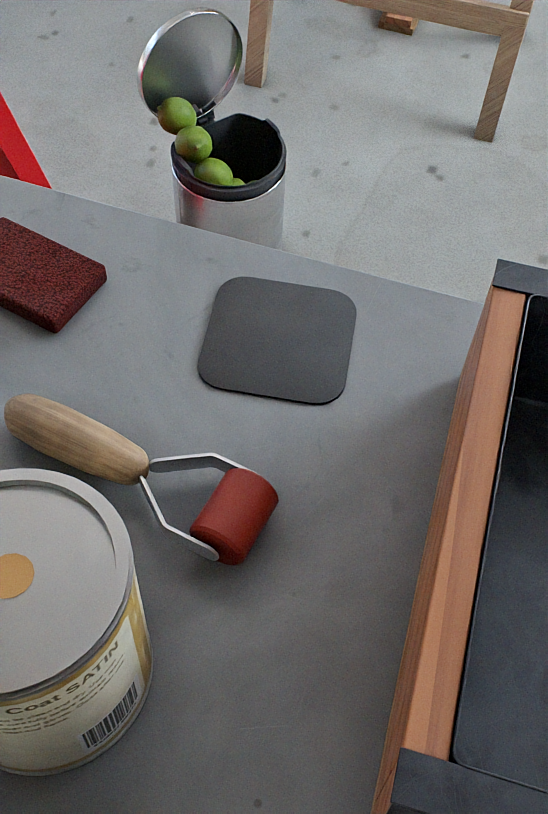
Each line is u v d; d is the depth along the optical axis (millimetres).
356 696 505
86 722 438
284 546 553
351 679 510
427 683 399
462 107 2193
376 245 1934
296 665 513
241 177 1821
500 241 1955
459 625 414
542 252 1942
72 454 554
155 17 2335
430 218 1985
